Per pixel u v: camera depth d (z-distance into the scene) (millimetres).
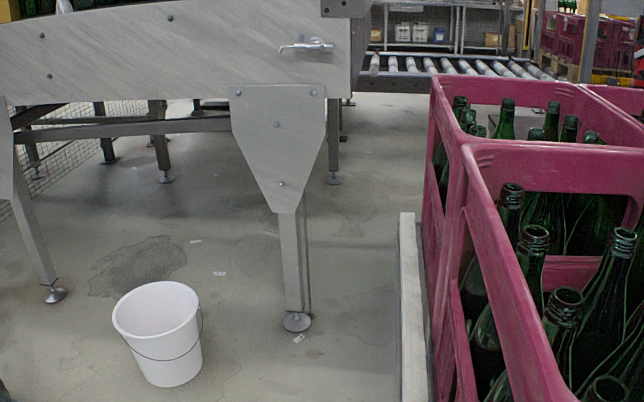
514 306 275
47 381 1359
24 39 1212
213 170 2994
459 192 512
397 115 4077
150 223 2360
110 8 1153
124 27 1176
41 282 1714
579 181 518
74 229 2299
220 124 1382
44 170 3070
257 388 1395
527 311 258
